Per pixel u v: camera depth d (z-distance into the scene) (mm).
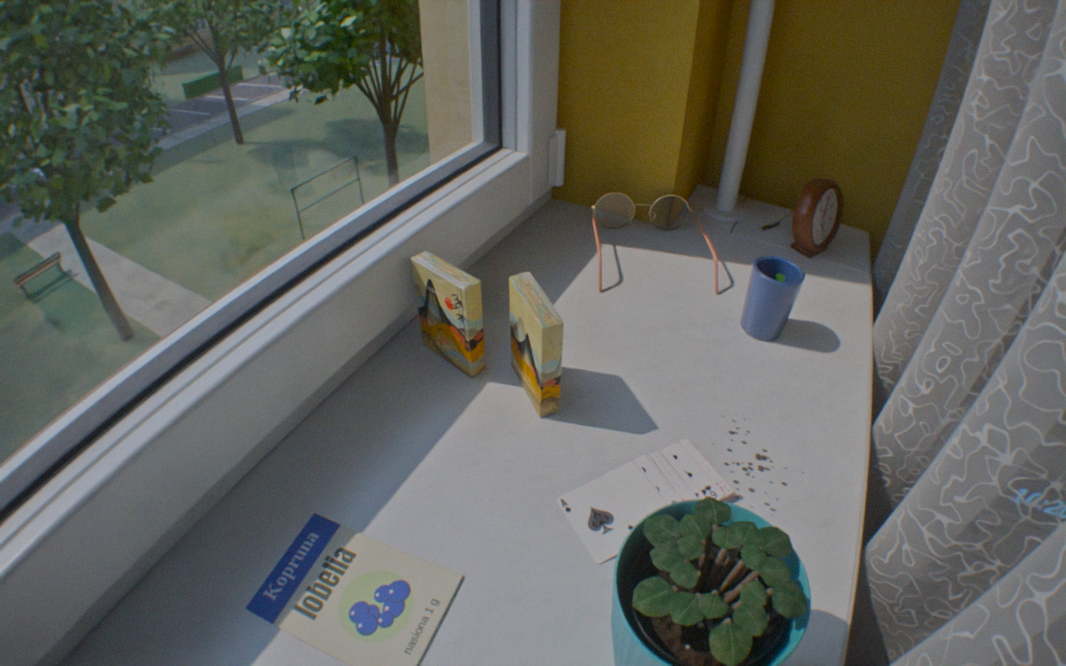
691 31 522
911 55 587
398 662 277
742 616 193
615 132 631
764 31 552
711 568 226
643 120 607
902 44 585
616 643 236
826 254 638
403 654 281
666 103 582
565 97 634
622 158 647
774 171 772
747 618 192
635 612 233
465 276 416
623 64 578
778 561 211
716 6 573
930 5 540
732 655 183
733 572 216
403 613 301
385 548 334
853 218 751
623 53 570
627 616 287
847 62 634
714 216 698
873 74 626
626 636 209
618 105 610
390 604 305
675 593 204
